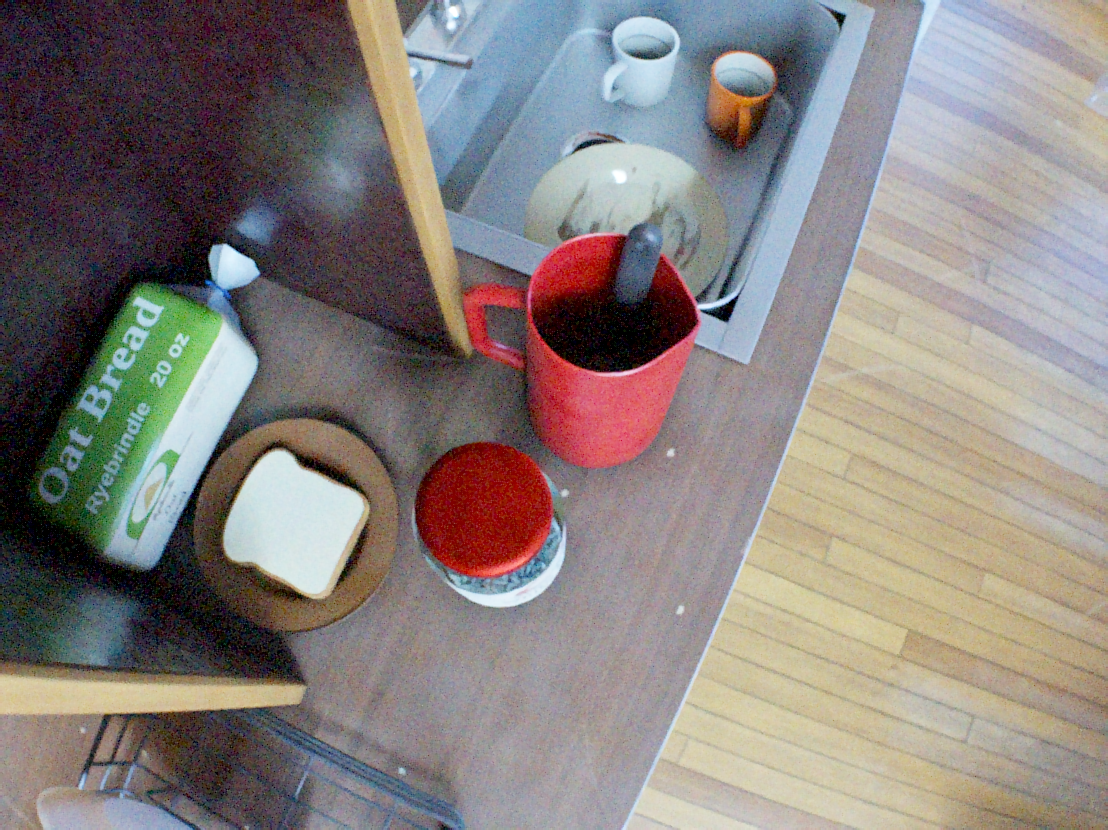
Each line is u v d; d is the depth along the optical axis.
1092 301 1.796
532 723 0.678
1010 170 1.902
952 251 1.827
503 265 0.797
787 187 0.823
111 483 0.619
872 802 1.477
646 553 0.720
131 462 0.626
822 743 1.516
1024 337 1.765
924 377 1.735
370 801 0.636
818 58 0.955
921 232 1.840
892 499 1.657
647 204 1.013
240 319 0.785
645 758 0.669
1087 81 2.013
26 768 0.651
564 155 1.039
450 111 0.875
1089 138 1.947
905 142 1.917
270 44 0.394
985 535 1.633
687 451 0.747
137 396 0.641
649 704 0.683
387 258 0.612
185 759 0.662
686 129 1.053
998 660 1.554
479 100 0.931
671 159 1.015
